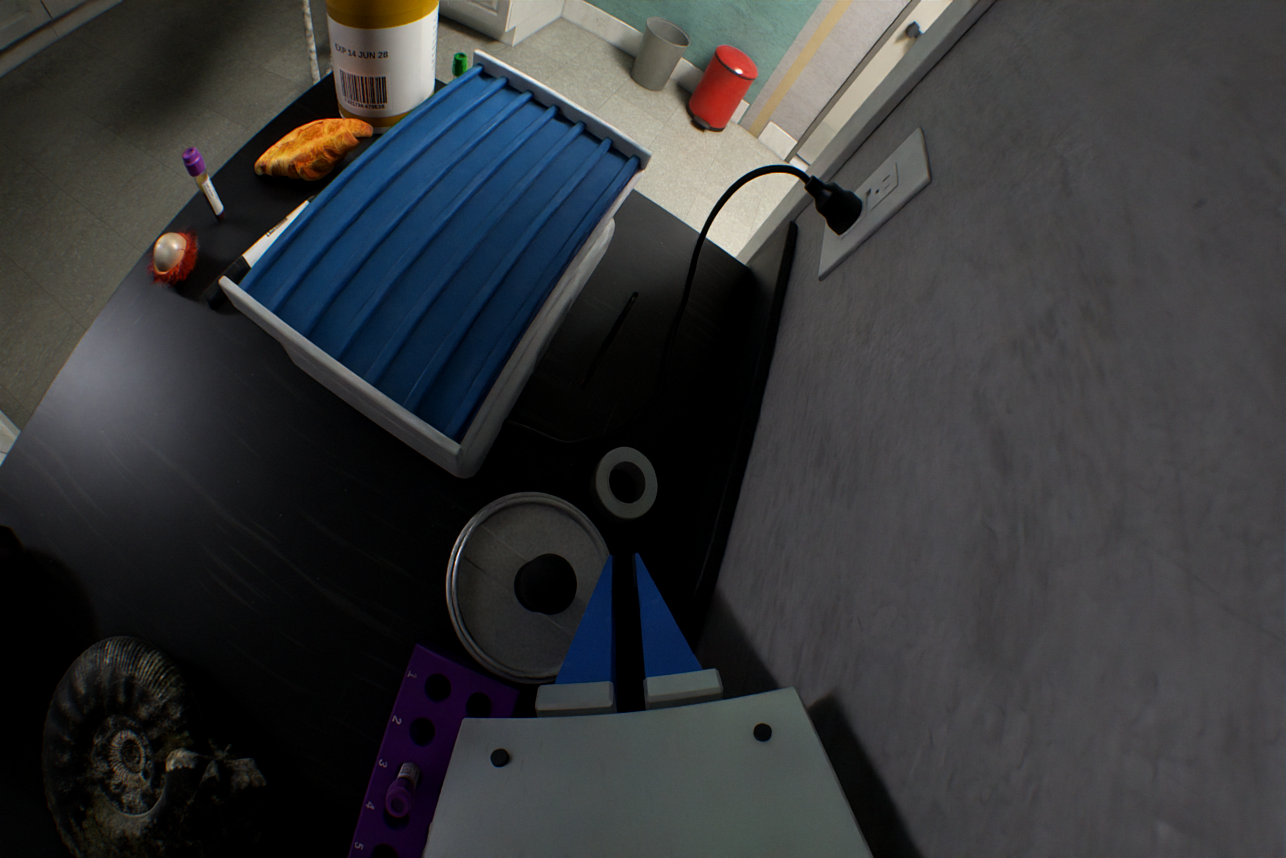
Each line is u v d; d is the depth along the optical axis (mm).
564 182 306
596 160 319
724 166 2053
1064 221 132
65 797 90
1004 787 83
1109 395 98
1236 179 61
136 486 193
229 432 244
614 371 409
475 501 324
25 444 140
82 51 672
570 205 302
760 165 2200
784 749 118
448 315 241
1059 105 145
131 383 204
